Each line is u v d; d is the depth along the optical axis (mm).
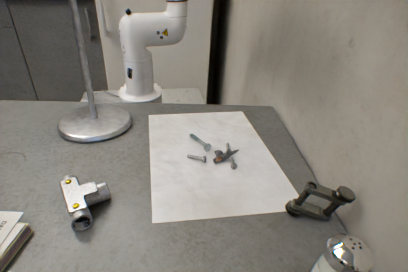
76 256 288
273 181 397
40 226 321
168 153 452
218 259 289
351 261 196
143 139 488
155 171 411
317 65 435
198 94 958
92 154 446
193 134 492
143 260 286
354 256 197
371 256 200
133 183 388
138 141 482
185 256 291
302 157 451
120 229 320
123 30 639
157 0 1293
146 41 659
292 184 392
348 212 344
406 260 253
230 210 348
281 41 607
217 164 429
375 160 297
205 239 310
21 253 290
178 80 1527
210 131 515
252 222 332
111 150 457
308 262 287
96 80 1636
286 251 298
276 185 389
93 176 399
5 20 1446
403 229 257
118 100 904
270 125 541
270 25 692
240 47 1088
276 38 642
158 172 410
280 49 613
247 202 360
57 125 511
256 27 835
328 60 401
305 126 476
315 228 326
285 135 509
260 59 783
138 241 306
